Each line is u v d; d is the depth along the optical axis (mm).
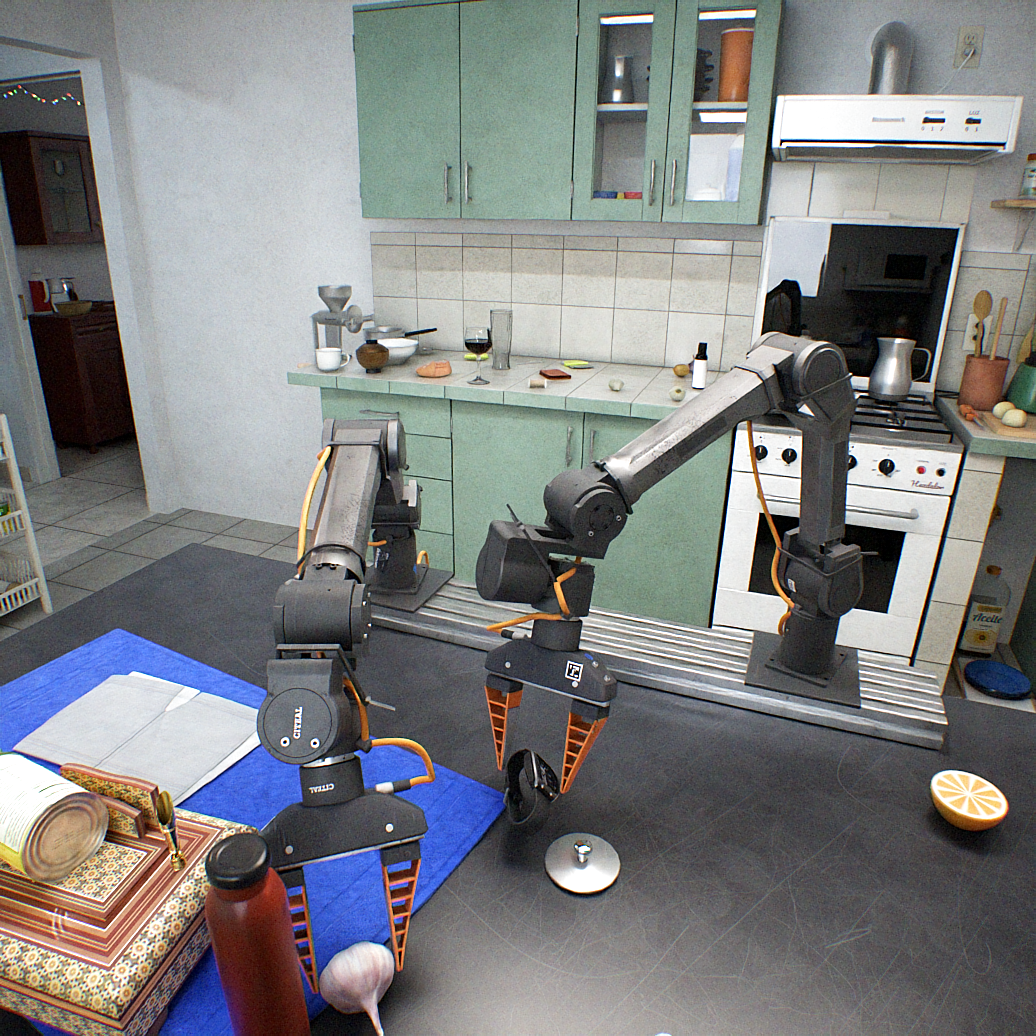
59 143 4149
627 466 715
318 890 668
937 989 583
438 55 2289
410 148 2424
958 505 1989
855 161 2215
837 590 864
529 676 745
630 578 2418
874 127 1862
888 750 866
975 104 1770
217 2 2787
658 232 2560
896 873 696
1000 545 2535
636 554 2381
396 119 2405
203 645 1061
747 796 795
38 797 562
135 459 4528
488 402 2321
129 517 3649
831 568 848
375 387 2437
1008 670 2384
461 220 2777
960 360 2372
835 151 2048
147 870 589
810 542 871
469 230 2780
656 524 2322
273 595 1207
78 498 3886
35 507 3756
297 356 3230
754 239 2465
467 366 2660
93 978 503
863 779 819
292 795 781
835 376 745
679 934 636
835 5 2155
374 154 2471
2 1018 545
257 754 840
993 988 582
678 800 789
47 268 4490
